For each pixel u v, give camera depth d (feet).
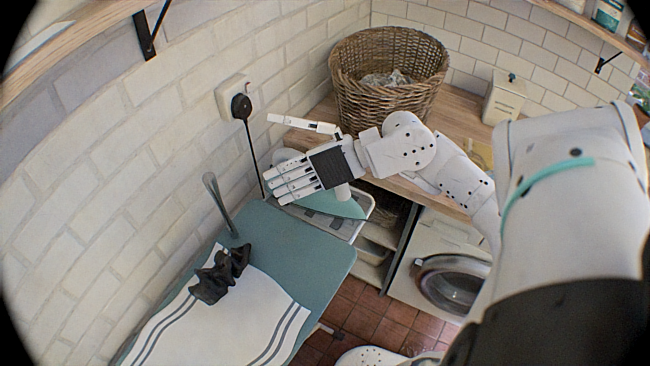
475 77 3.561
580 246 0.287
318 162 1.781
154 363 1.717
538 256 0.337
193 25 1.599
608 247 0.257
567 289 0.255
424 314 4.781
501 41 3.014
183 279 2.194
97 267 1.564
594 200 0.312
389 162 1.631
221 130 2.295
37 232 1.079
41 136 0.984
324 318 4.785
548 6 1.895
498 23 2.880
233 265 2.159
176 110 1.807
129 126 1.513
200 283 1.976
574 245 0.295
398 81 3.023
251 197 3.072
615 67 2.227
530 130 0.681
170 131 1.829
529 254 0.356
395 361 3.222
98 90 1.226
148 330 1.880
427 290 3.924
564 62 2.670
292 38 2.581
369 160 1.653
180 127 1.897
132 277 1.907
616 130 0.484
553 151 0.430
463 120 3.337
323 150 1.764
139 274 1.971
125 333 1.939
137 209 1.795
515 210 0.460
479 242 2.935
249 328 1.973
